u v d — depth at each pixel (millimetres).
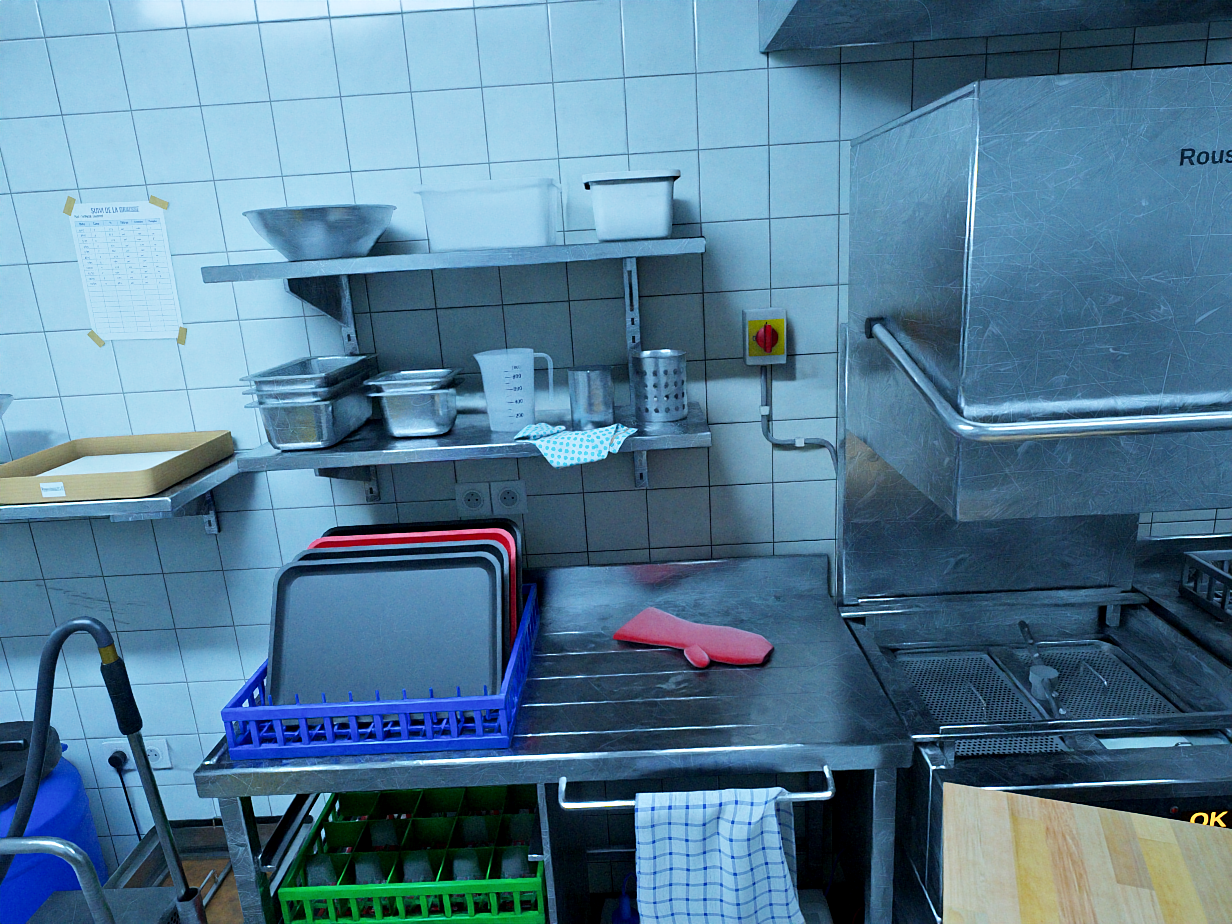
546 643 1816
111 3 1683
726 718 1490
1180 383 1133
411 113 1732
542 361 1866
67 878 1858
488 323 1845
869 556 1883
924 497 1845
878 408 1548
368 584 1610
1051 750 1509
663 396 1645
